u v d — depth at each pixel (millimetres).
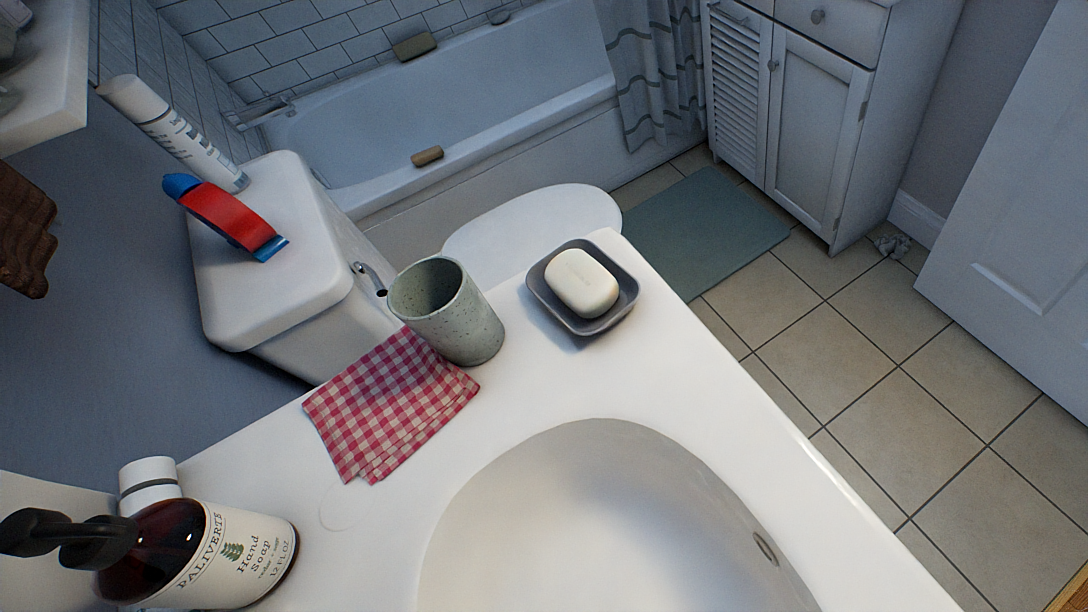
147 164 892
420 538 413
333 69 1762
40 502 395
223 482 455
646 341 501
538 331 519
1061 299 1154
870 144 1319
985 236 1239
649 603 487
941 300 1497
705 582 491
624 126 1731
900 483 1257
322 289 754
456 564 444
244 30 1566
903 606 357
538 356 502
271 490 446
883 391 1398
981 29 1159
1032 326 1264
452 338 450
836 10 1087
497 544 495
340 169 1819
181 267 793
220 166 858
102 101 885
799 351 1492
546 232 1225
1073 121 941
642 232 1804
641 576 501
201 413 641
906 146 1456
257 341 742
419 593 394
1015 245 1183
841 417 1367
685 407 458
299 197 877
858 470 1284
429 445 458
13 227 444
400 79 1838
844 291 1598
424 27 1840
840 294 1593
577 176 1808
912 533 1191
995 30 1136
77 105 519
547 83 2164
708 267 1687
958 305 1448
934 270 1455
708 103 1748
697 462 445
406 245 1580
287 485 448
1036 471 1245
